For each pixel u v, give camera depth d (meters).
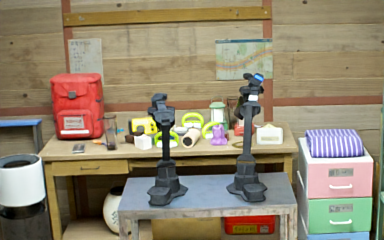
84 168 3.773
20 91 4.222
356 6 4.149
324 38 4.209
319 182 3.932
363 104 4.366
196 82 4.267
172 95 4.282
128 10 4.070
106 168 3.816
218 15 4.107
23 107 4.254
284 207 3.329
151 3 4.085
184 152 3.794
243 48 4.199
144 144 3.827
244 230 4.140
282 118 4.367
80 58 4.168
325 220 4.009
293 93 4.315
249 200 3.356
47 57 4.160
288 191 3.488
